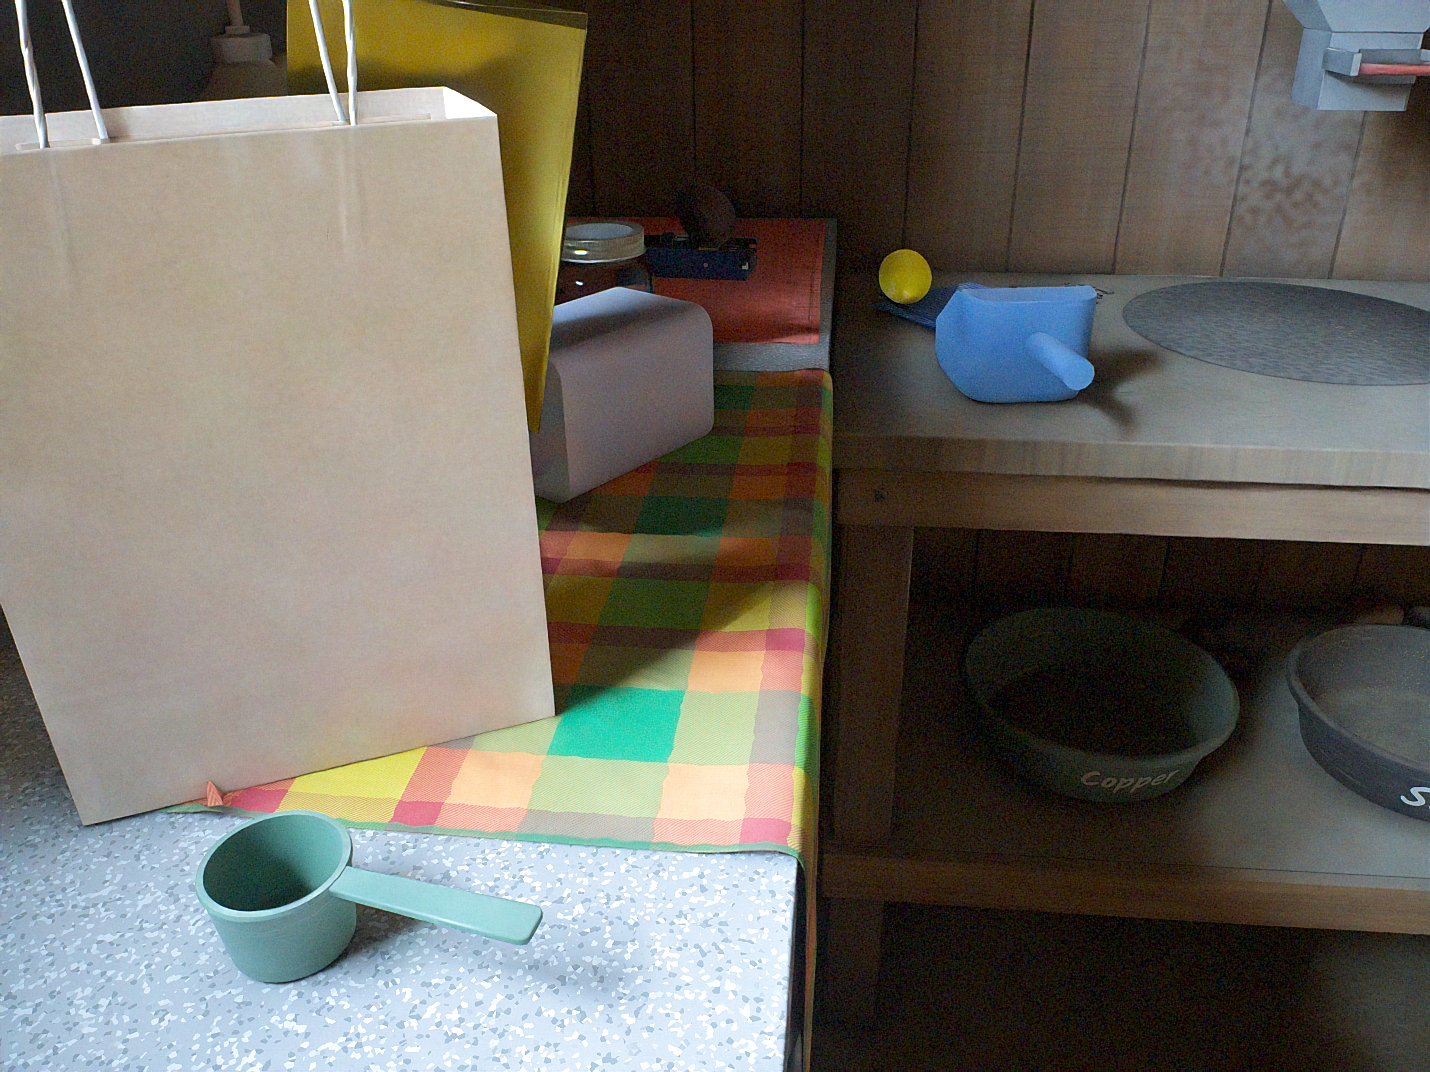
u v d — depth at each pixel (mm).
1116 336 1247
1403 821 1276
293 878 417
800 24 1398
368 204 392
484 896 371
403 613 466
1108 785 1289
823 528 695
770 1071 351
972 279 1475
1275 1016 1416
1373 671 1488
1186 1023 1411
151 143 359
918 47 1393
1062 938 1541
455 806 464
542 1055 358
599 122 1481
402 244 402
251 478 419
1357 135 1379
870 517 1056
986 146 1438
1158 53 1364
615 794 470
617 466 736
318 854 413
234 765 467
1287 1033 1392
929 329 1280
